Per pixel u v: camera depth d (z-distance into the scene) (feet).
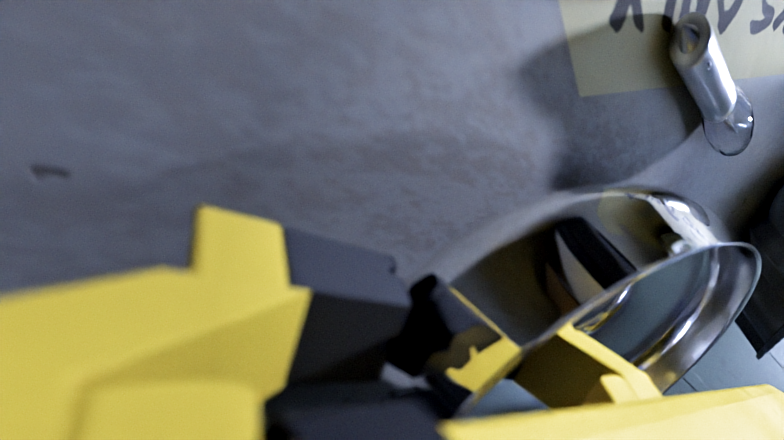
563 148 0.272
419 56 0.172
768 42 0.355
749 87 0.390
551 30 0.206
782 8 0.333
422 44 0.170
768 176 0.634
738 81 0.368
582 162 0.296
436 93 0.188
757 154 0.533
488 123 0.218
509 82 0.210
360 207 0.202
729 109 0.318
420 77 0.178
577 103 0.252
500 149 0.236
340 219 0.199
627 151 0.326
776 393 0.356
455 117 0.203
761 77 0.393
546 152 0.264
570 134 0.267
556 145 0.266
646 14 0.239
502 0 0.179
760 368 1.887
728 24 0.299
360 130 0.177
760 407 0.276
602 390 0.176
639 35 0.247
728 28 0.302
